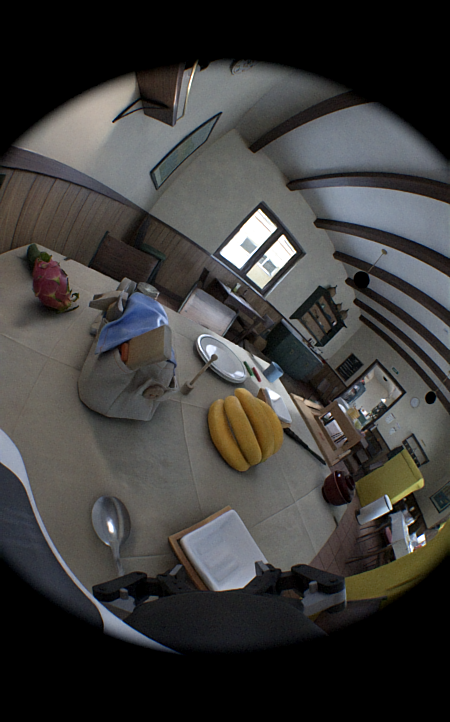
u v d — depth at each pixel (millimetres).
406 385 3159
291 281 3235
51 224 325
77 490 108
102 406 177
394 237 1152
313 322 4149
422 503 1194
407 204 614
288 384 2156
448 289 806
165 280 2659
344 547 894
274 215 2327
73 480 112
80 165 212
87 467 135
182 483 202
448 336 1190
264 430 290
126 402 183
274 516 234
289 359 4092
